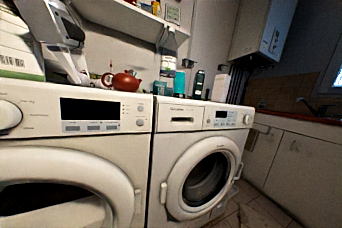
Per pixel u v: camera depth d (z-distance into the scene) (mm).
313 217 620
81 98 220
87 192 569
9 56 200
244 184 997
